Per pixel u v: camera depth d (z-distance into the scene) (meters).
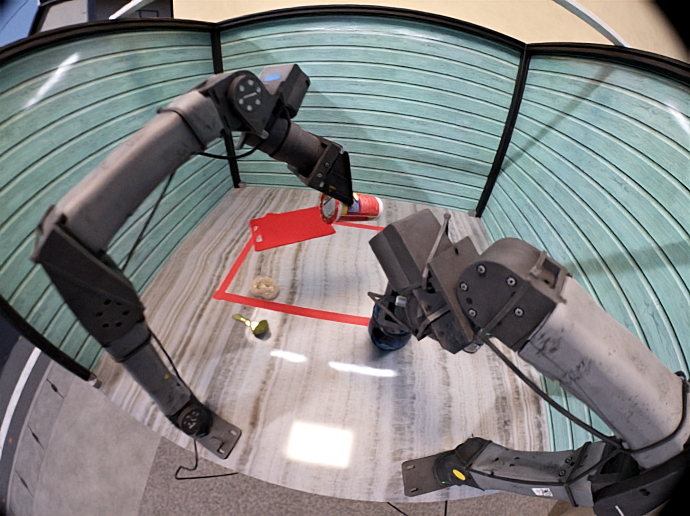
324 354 0.513
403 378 0.469
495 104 0.627
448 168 0.858
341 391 0.451
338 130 0.849
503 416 0.375
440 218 0.927
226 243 0.787
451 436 0.365
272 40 0.622
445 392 0.437
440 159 0.841
